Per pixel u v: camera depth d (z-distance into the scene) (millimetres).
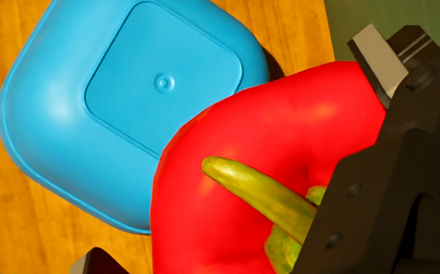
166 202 182
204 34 334
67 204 353
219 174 156
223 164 156
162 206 183
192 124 189
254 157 177
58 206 351
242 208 180
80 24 321
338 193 115
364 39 169
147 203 328
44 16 346
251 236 183
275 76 396
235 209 179
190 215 179
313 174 186
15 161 342
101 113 316
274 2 400
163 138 324
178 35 331
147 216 333
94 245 355
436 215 117
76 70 315
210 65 335
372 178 111
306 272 105
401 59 160
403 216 108
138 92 322
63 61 316
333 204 114
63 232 351
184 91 329
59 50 318
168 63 328
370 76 153
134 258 361
